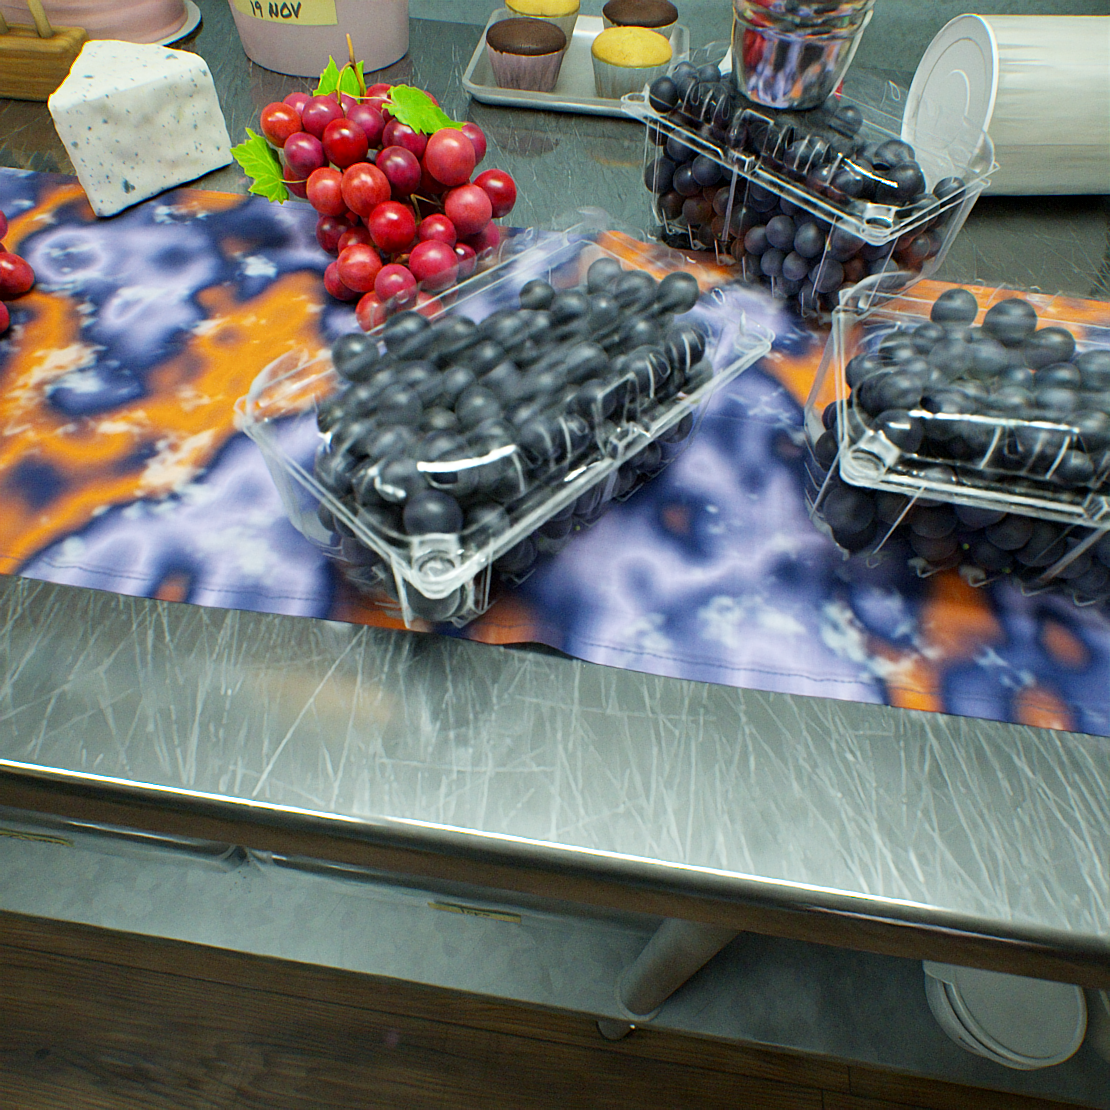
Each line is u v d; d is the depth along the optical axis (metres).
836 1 0.352
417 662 0.307
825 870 0.265
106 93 0.453
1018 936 0.257
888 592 0.339
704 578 0.339
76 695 0.292
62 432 0.374
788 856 0.268
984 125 0.484
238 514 0.348
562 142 0.589
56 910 0.810
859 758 0.291
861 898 0.260
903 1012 0.790
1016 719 0.304
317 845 0.279
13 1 0.609
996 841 0.274
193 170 0.518
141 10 0.640
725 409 0.407
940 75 0.534
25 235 0.476
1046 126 0.489
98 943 1.058
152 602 0.319
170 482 0.358
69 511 0.345
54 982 1.027
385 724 0.291
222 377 0.405
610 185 0.551
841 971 0.810
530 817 0.272
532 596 0.323
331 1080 0.976
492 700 0.299
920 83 0.557
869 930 0.262
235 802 0.271
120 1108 0.949
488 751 0.286
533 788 0.278
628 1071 0.997
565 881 0.268
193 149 0.510
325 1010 1.022
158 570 0.327
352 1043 1.001
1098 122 0.490
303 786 0.275
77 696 0.291
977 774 0.290
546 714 0.296
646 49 0.594
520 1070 0.992
